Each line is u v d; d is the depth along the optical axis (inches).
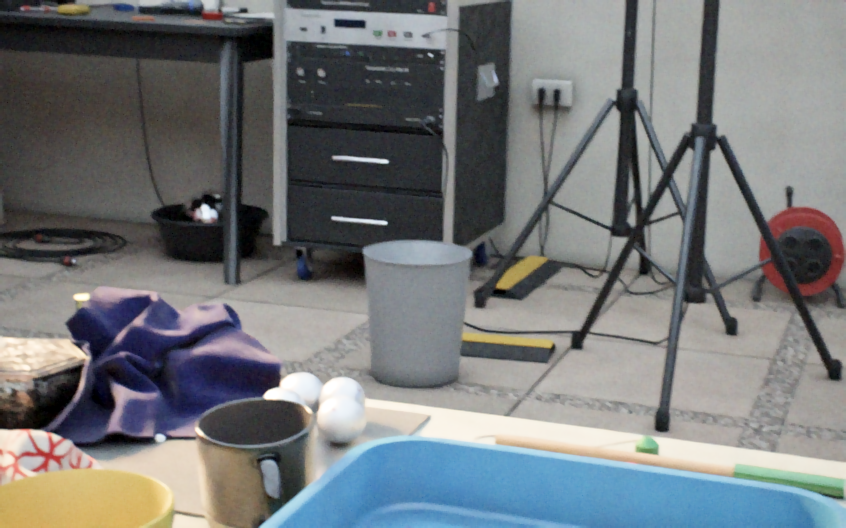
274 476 41.84
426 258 140.62
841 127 174.35
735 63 176.91
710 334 155.16
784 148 176.77
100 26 168.89
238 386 54.80
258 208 191.01
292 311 159.87
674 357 125.69
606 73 181.96
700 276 135.39
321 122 167.93
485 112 172.56
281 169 169.20
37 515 38.76
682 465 49.75
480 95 169.55
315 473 48.77
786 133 176.41
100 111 205.04
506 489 45.07
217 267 179.79
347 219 166.72
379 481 45.33
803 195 176.99
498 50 175.58
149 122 202.96
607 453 50.53
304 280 174.15
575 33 182.35
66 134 207.32
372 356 136.04
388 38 162.64
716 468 49.43
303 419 45.09
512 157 187.53
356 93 164.90
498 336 147.39
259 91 197.04
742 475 49.06
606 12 180.72
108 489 39.18
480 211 173.92
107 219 207.50
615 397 132.91
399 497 45.81
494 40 173.65
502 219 183.33
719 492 42.99
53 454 46.32
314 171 168.87
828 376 140.69
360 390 53.34
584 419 126.63
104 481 39.19
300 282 173.10
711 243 181.39
